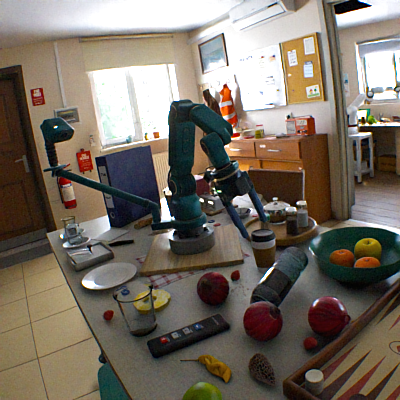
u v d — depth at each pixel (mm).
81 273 994
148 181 1538
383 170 4710
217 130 750
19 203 3654
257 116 3681
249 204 1600
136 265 1001
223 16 3639
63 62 3501
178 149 911
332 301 548
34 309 2223
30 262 3171
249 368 498
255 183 1880
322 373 436
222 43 3778
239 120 3625
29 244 3768
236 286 796
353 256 761
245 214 1265
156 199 1590
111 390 882
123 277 916
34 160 3507
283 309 672
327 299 554
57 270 2888
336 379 451
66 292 2442
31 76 3330
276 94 3320
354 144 4647
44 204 3764
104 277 931
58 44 3424
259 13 2944
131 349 612
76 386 1439
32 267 3032
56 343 1802
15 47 3155
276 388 469
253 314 566
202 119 784
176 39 4236
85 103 3737
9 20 2367
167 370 544
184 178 967
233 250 969
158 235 1193
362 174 4228
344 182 2949
